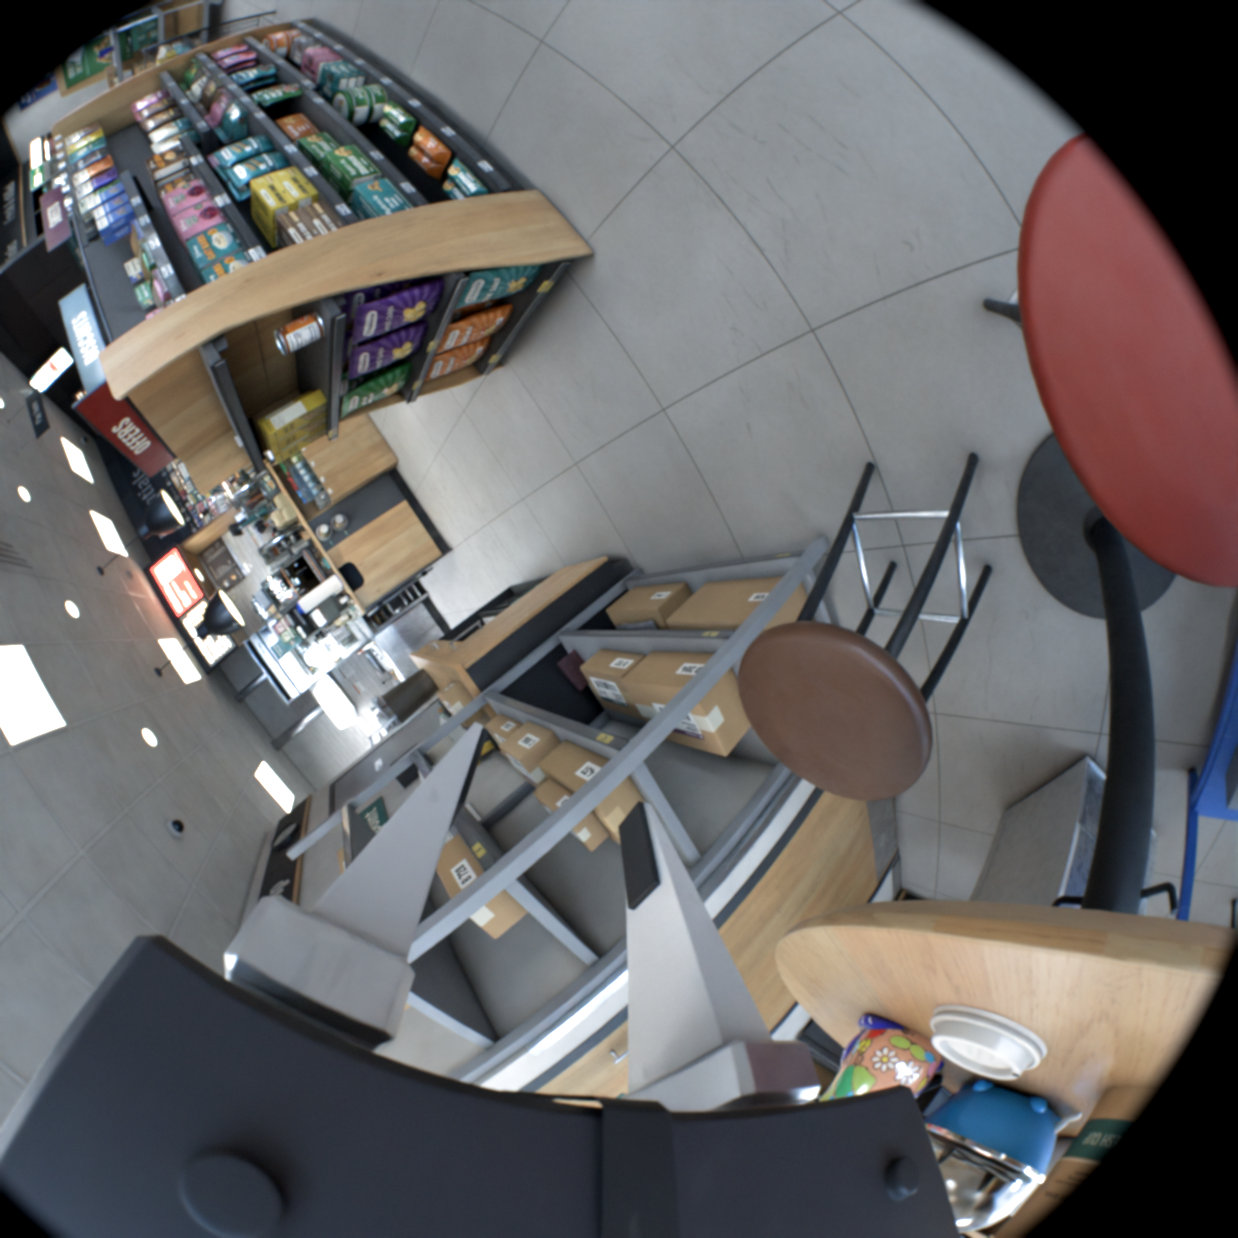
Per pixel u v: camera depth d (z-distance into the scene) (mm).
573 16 323
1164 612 295
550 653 1886
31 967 597
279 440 1220
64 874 1055
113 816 1647
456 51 534
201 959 1551
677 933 77
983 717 924
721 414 1155
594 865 1256
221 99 484
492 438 2222
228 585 5285
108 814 1613
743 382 1022
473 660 1756
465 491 2908
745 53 268
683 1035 57
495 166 903
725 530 1454
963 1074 143
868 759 523
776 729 670
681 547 1693
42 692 1510
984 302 382
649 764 1531
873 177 368
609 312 1171
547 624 1875
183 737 3107
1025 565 632
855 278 585
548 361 1534
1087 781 554
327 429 1393
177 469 4576
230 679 5370
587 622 1951
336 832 2594
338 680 6019
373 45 551
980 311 410
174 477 4439
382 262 782
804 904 1179
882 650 452
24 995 489
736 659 969
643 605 1659
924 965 144
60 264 1415
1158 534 94
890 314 584
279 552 3460
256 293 673
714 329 966
